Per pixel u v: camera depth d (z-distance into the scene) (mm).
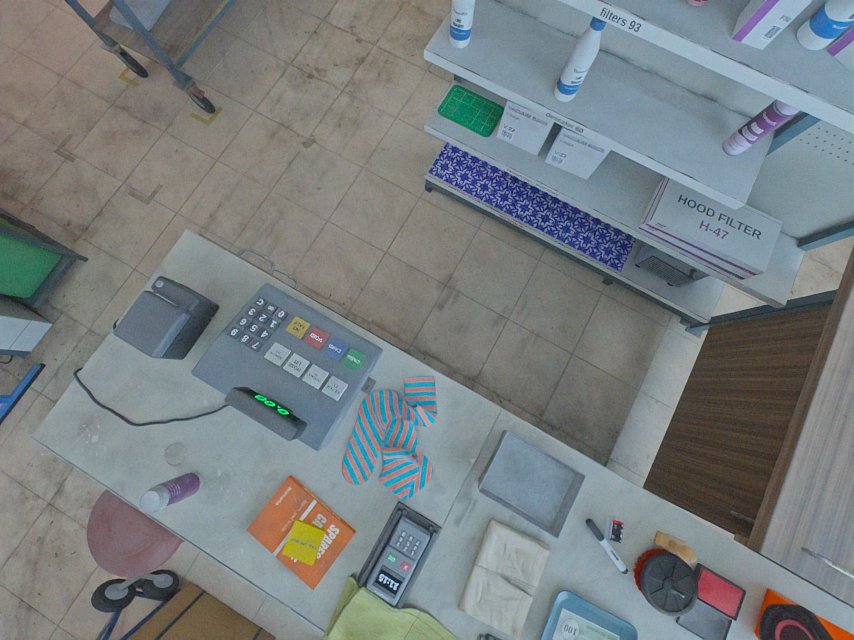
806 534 795
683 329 1843
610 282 1837
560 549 781
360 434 819
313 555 754
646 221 1338
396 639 739
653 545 784
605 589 767
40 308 1836
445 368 1795
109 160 1998
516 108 1277
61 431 819
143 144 2018
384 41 2162
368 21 2189
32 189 1961
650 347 1824
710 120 1091
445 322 1840
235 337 796
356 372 805
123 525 1085
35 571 1609
